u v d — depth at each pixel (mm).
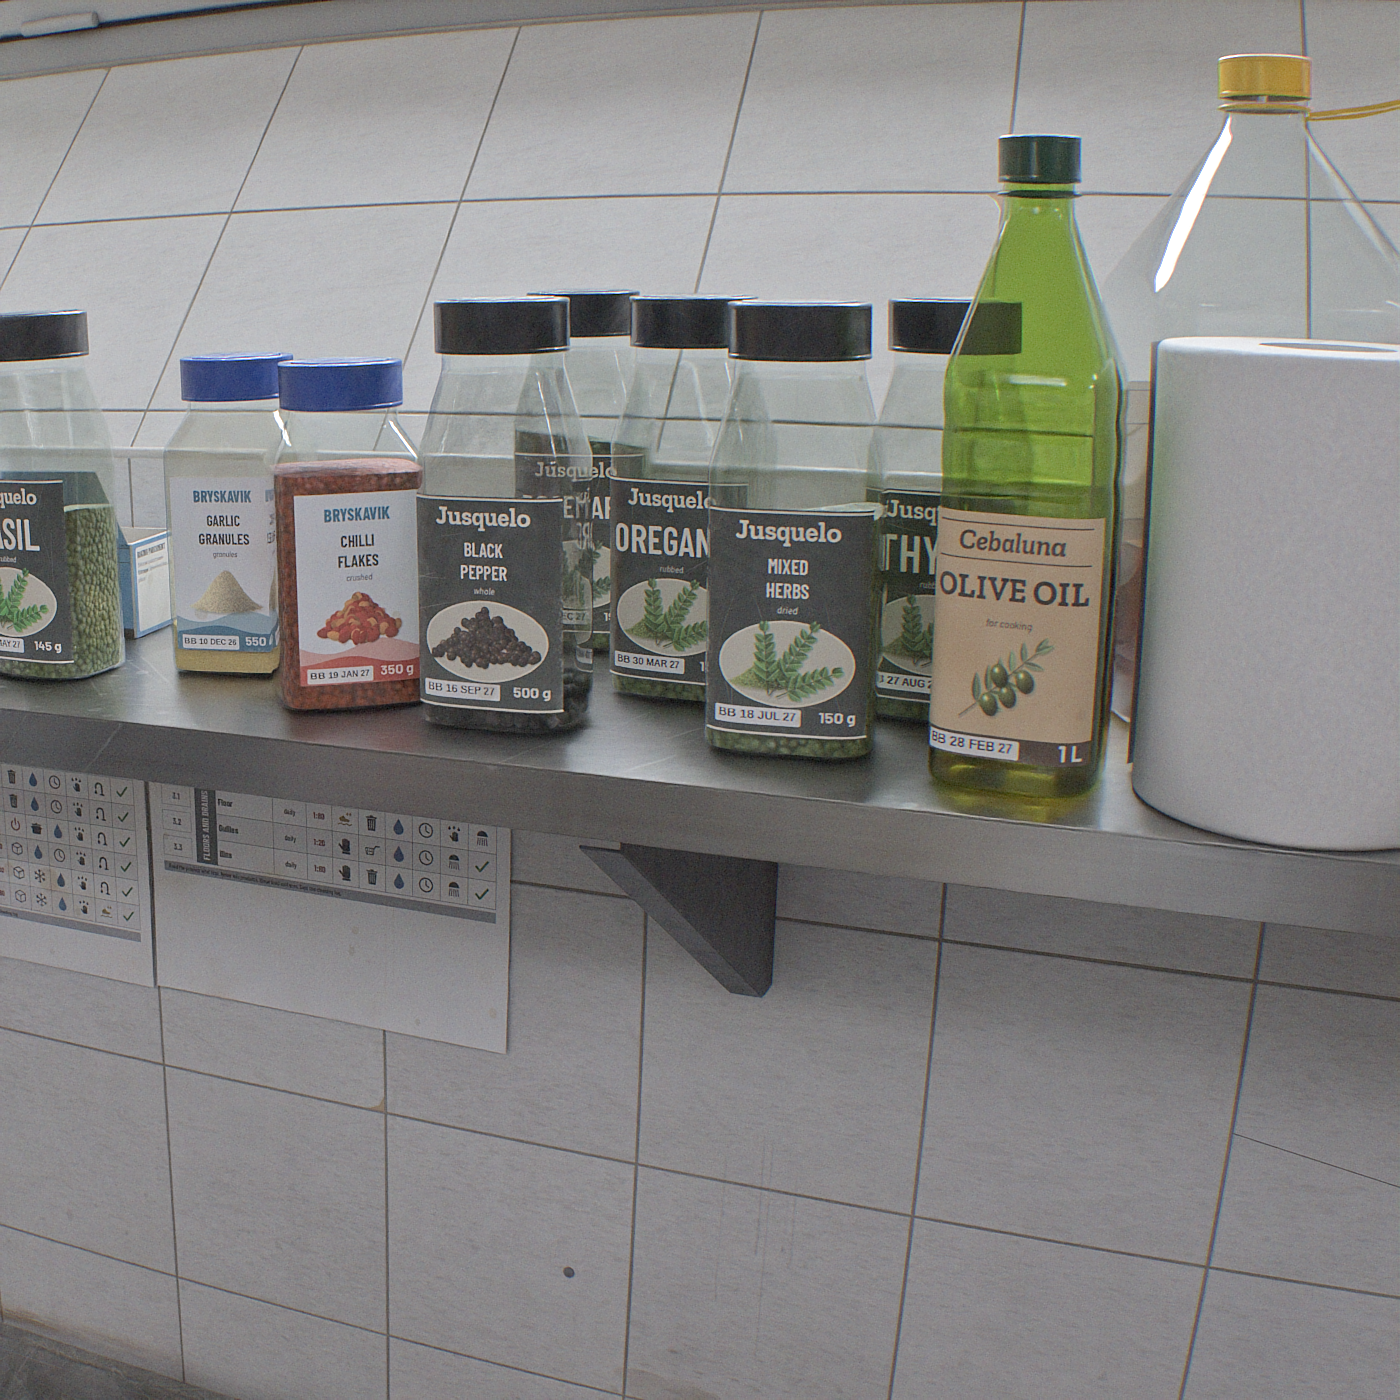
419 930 1298
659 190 1241
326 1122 1387
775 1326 1226
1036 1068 1085
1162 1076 1042
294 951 1359
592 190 1268
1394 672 645
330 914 1335
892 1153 1150
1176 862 701
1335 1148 992
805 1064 1169
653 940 1207
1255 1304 1038
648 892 922
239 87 1499
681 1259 1253
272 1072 1402
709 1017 1198
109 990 1468
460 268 1283
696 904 977
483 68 1384
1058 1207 1097
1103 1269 1089
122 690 1034
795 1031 1168
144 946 1431
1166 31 1122
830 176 1183
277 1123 1412
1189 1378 1072
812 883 1138
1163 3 1135
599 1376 1313
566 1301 1312
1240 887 688
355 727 931
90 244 1474
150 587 1179
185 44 1552
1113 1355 1097
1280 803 674
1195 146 1068
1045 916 1061
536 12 1383
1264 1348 1040
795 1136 1185
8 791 1469
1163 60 1111
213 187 1445
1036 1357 1127
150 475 1326
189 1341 1521
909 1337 1173
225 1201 1460
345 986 1342
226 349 1342
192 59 1548
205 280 1391
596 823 838
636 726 908
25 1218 1587
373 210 1352
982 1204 1124
